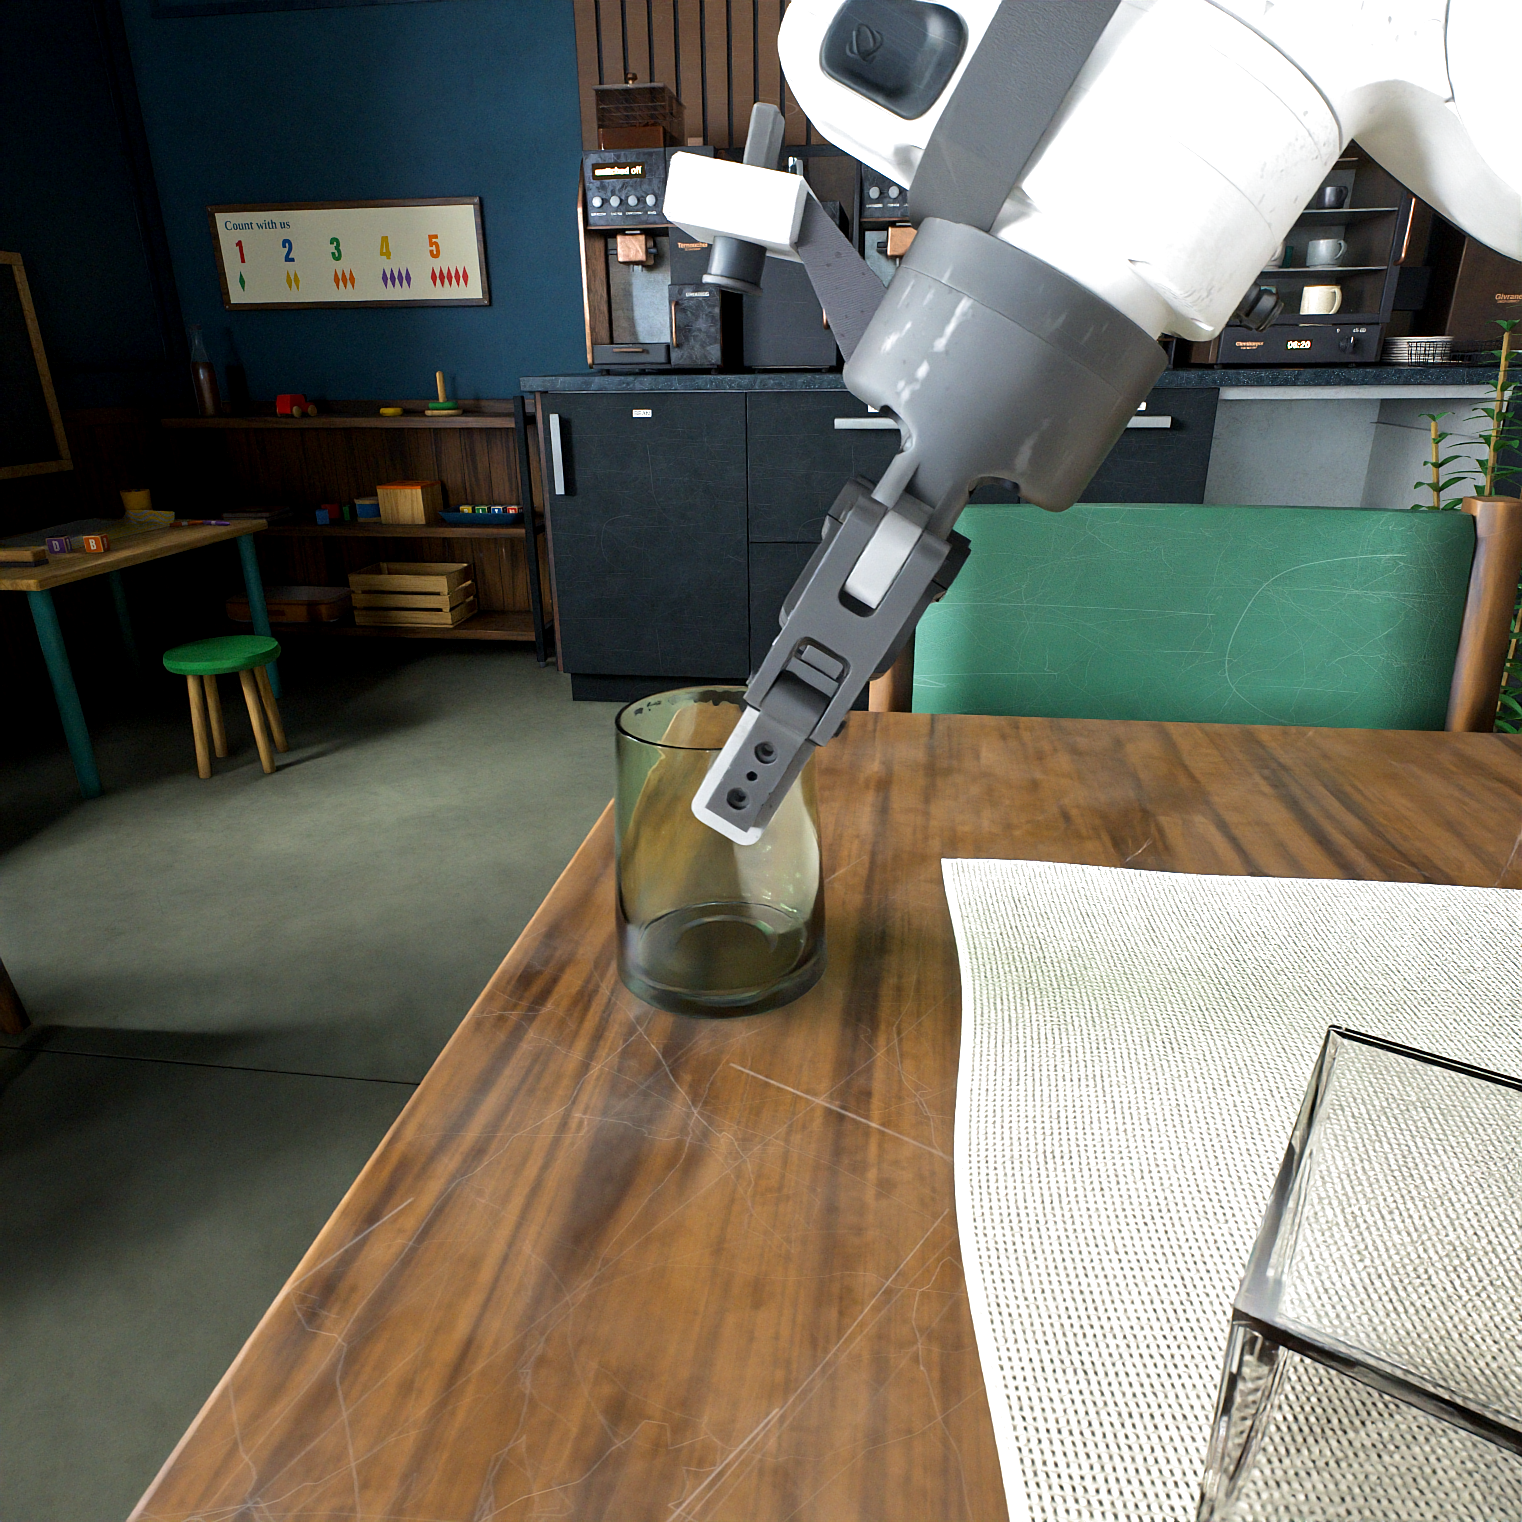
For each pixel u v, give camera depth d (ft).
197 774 8.296
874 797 1.604
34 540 8.644
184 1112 4.566
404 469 11.393
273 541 11.929
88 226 9.818
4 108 8.867
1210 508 2.166
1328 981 1.121
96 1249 3.867
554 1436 0.661
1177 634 2.210
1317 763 1.714
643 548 9.074
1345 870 1.363
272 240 10.673
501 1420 0.671
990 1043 1.026
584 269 8.573
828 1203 0.839
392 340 10.905
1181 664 2.221
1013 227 0.805
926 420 0.834
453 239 10.420
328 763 8.489
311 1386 0.695
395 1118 4.515
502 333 10.720
